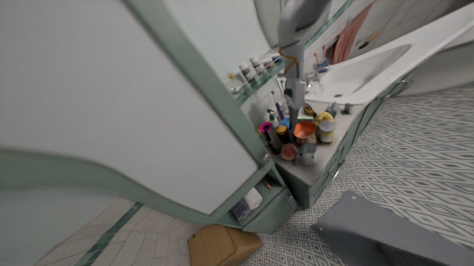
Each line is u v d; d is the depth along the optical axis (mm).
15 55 117
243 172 358
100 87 137
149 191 231
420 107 894
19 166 137
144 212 570
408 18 1048
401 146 778
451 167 671
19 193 356
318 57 794
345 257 600
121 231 541
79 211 428
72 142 145
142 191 219
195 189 297
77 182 159
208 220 362
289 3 218
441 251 551
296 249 718
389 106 986
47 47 119
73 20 119
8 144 134
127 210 514
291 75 309
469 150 695
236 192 371
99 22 123
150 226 625
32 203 373
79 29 121
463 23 473
